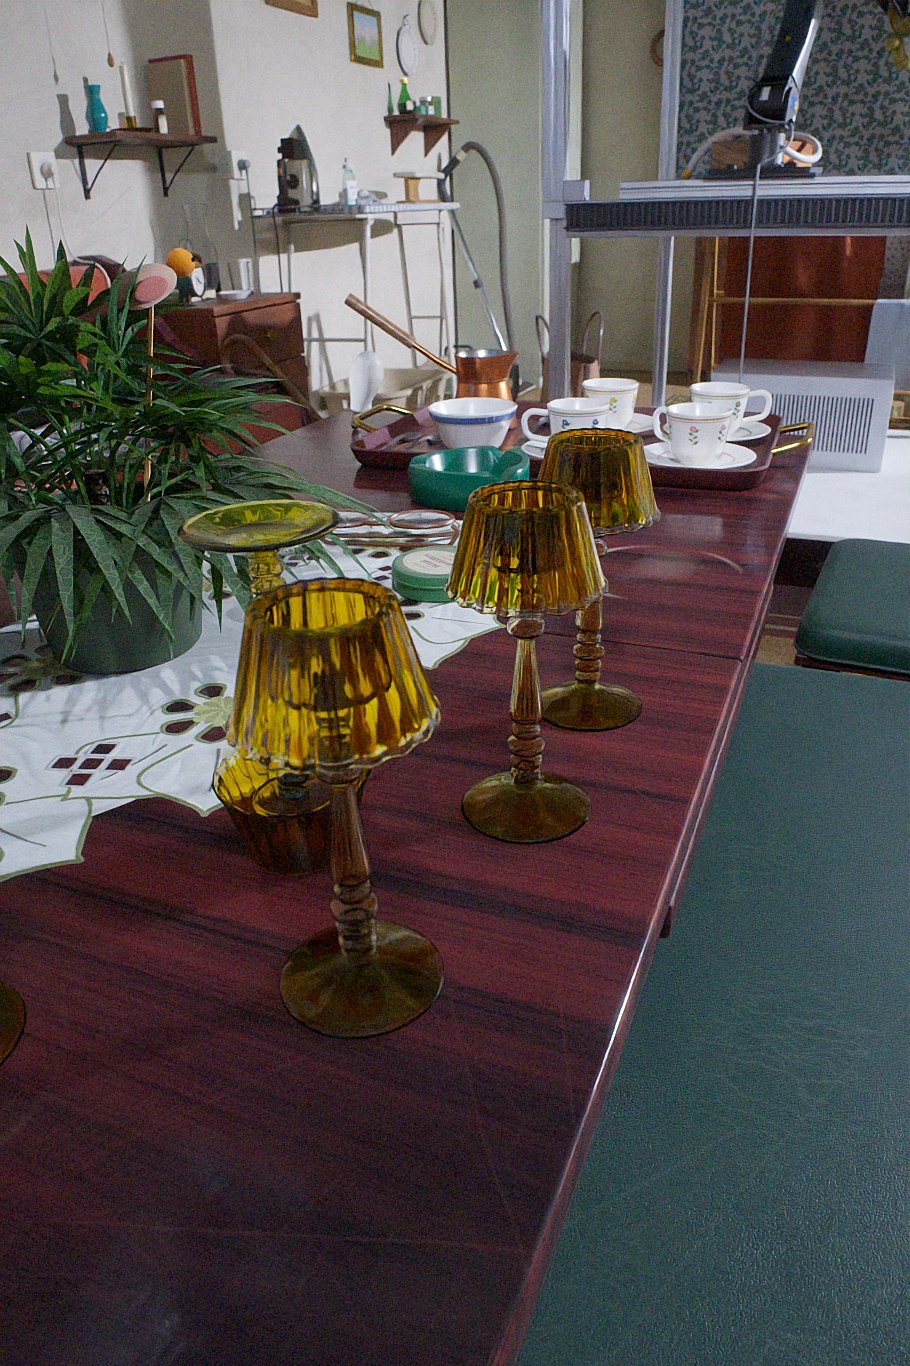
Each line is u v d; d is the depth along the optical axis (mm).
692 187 1667
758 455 953
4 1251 245
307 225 3435
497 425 949
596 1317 390
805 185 1598
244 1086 293
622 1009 316
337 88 3471
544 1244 246
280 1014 319
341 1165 267
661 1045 518
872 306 2820
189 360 2410
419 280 4337
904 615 1032
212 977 336
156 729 498
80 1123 282
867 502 2058
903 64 1862
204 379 2262
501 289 4365
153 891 380
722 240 4270
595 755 460
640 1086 494
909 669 1001
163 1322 228
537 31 4031
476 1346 221
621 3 4412
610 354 5167
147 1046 308
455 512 827
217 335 2440
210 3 2769
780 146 1632
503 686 529
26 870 393
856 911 607
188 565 451
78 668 559
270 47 3067
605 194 4820
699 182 1654
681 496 846
